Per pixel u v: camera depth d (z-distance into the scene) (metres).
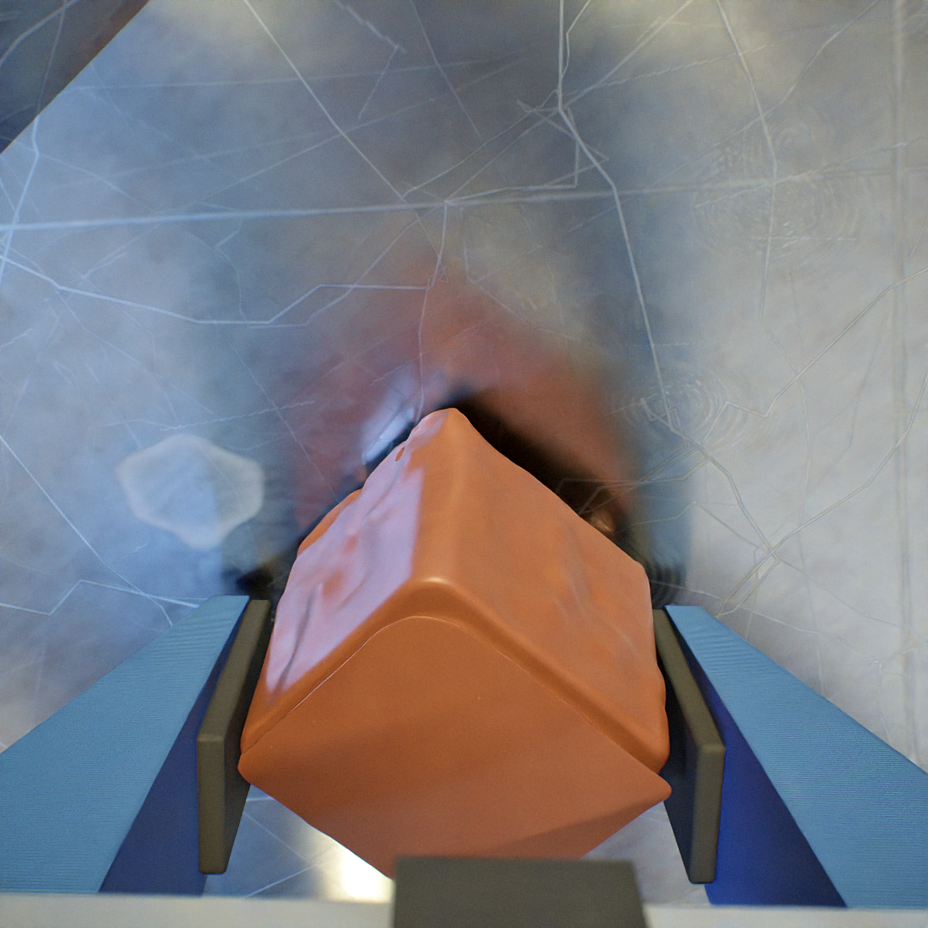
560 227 0.125
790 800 0.093
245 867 0.162
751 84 0.119
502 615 0.111
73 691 0.149
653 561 0.143
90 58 0.116
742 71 0.118
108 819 0.087
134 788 0.092
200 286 0.127
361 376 0.132
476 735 0.113
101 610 0.144
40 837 0.084
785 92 0.119
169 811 0.099
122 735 0.101
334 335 0.129
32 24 0.113
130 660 0.119
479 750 0.114
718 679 0.118
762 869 0.098
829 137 0.121
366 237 0.125
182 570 0.142
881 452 0.137
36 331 0.129
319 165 0.122
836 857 0.085
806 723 0.108
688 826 0.114
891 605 0.146
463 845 0.119
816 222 0.125
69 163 0.121
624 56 0.118
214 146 0.120
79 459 0.135
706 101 0.120
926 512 0.141
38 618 0.144
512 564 0.118
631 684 0.118
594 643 0.118
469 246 0.126
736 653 0.126
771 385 0.133
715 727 0.115
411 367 0.131
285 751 0.115
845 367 0.132
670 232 0.125
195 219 0.124
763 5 0.116
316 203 0.123
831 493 0.139
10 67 0.115
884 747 0.103
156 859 0.095
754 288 0.128
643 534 0.141
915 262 0.127
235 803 0.117
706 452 0.137
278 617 0.129
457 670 0.110
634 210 0.124
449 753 0.114
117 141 0.120
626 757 0.113
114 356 0.130
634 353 0.131
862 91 0.120
